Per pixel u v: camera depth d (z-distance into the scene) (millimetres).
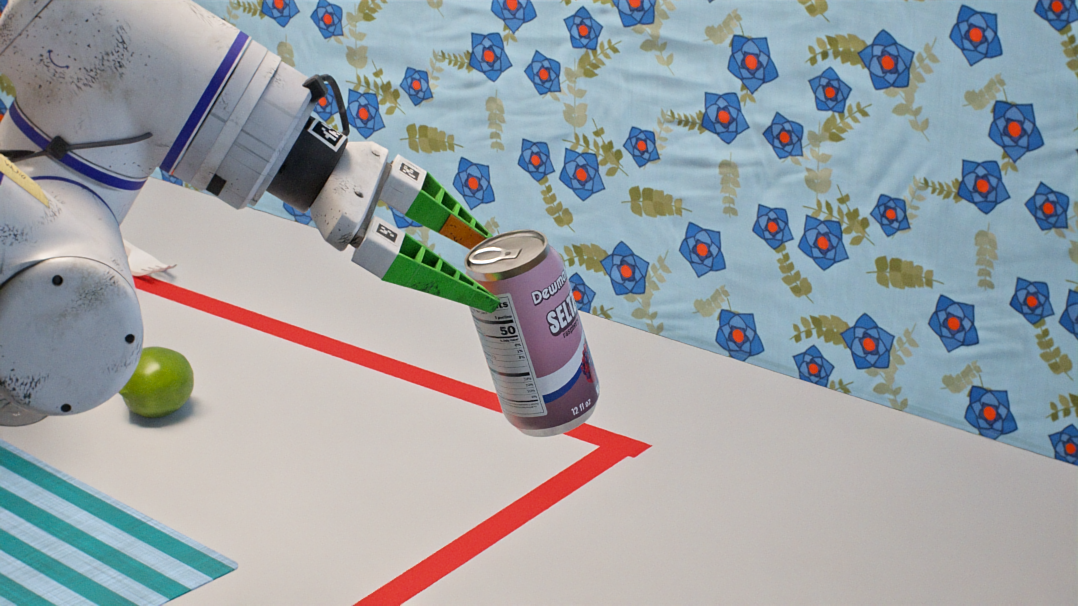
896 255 2461
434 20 2690
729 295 2586
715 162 2547
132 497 2336
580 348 1803
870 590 2216
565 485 2371
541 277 1770
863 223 2472
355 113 2790
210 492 2348
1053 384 2406
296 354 2598
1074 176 2327
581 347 1804
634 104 2580
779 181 2511
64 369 1614
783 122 2488
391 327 2656
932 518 2327
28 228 1600
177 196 2946
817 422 2488
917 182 2424
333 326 2655
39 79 1723
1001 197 2377
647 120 2577
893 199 2444
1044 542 2291
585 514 2326
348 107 2793
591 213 2652
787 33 2455
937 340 2464
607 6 2562
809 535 2298
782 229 2526
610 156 2617
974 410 2464
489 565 2245
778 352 2573
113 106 1717
